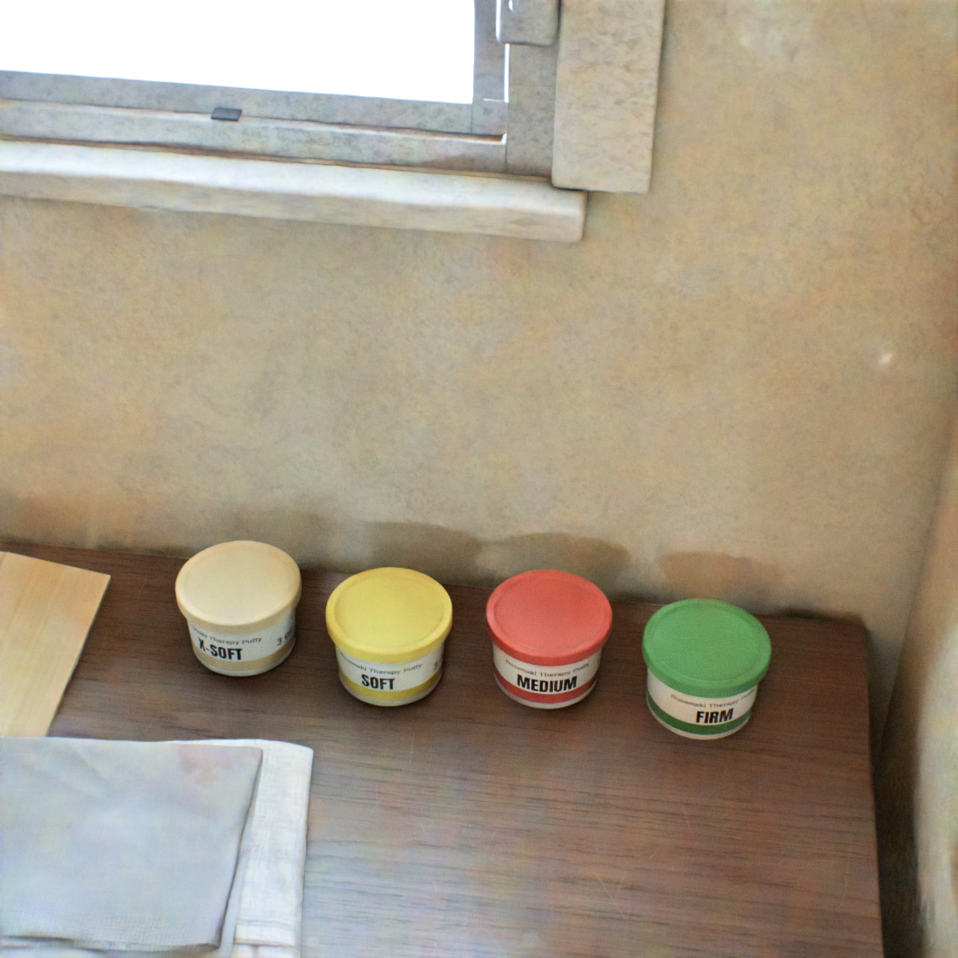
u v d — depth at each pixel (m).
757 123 0.971
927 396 1.067
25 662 1.114
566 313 1.063
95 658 1.131
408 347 1.094
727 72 0.954
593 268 1.042
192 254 1.072
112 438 1.171
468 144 1.006
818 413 1.085
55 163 1.019
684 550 1.166
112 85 1.021
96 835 0.998
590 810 1.040
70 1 0.996
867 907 0.988
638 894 0.993
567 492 1.149
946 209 0.988
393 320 1.083
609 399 1.099
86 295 1.101
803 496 1.126
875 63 0.940
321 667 1.128
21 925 0.952
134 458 1.179
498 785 1.053
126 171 1.013
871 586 1.165
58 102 1.034
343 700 1.106
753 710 1.104
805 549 1.153
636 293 1.048
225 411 1.144
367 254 1.056
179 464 1.177
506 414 1.116
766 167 0.986
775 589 1.177
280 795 1.030
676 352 1.071
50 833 0.999
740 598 1.186
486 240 1.039
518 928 0.974
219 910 0.953
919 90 0.947
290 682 1.117
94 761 1.038
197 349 1.116
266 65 1.005
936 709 1.042
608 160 0.983
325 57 0.997
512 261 1.046
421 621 1.088
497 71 0.985
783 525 1.143
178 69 1.013
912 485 1.109
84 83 1.023
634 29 0.933
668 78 0.961
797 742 1.084
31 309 1.113
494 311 1.069
